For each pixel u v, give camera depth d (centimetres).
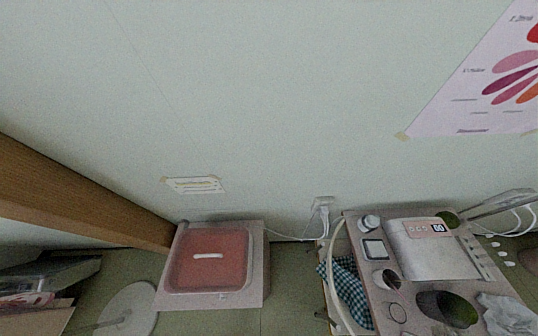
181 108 28.4
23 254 118.4
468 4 18.5
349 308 72.0
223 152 38.4
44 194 36.7
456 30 20.5
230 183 50.5
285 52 21.9
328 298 75.8
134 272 122.2
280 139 35.4
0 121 29.5
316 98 27.6
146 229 64.7
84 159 39.0
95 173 43.9
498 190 60.6
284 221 84.8
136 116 29.5
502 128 34.3
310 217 80.6
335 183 52.5
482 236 129.3
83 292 115.8
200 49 21.3
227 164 42.3
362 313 70.4
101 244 117.8
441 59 23.2
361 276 59.0
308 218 81.8
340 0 17.9
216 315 105.8
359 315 70.7
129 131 32.3
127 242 64.0
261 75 24.2
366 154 40.6
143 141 34.7
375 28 20.1
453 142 37.8
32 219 39.8
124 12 18.2
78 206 42.9
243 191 55.2
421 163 44.5
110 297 113.5
